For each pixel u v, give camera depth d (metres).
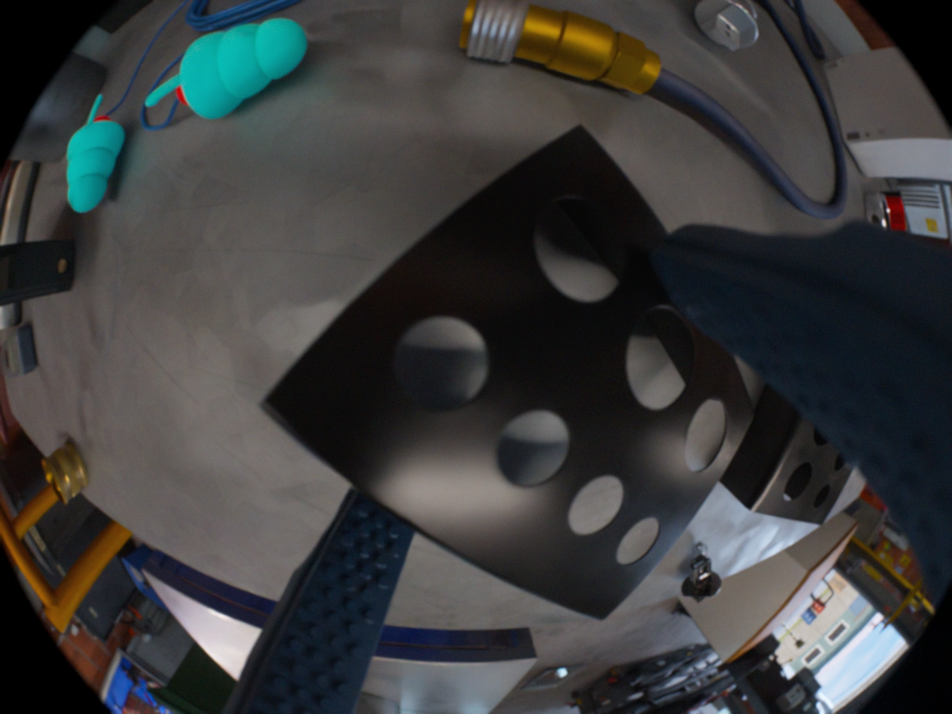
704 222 0.084
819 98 0.069
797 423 0.079
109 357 0.066
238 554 0.093
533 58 0.059
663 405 0.097
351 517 0.057
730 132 0.068
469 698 0.201
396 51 0.060
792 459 0.080
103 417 0.070
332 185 0.069
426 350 0.083
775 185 0.083
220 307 0.072
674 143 0.076
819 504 0.090
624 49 0.051
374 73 0.062
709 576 0.116
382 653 0.166
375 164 0.070
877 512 1.113
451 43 0.062
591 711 1.576
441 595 0.107
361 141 0.067
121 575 0.724
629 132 0.074
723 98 0.072
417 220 0.075
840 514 0.744
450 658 0.175
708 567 0.116
